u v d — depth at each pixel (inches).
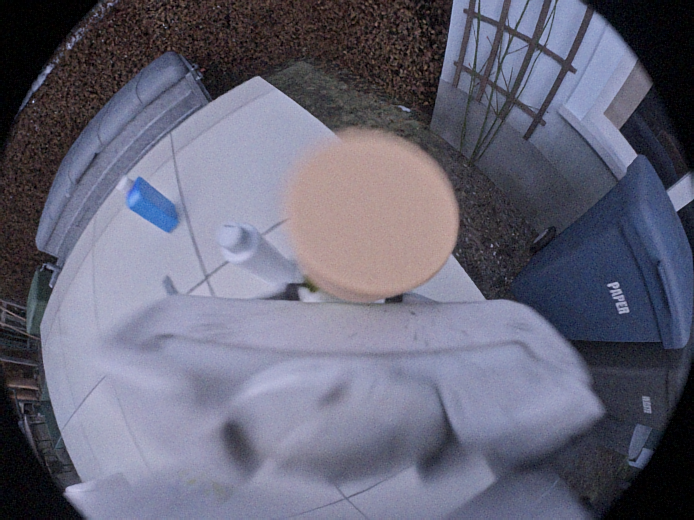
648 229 6.73
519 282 34.23
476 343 2.81
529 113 25.45
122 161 28.62
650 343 9.75
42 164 24.07
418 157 3.06
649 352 9.23
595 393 20.14
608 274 14.06
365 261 2.62
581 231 20.29
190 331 2.94
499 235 42.28
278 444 2.02
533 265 32.67
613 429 15.26
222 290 15.11
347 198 2.77
